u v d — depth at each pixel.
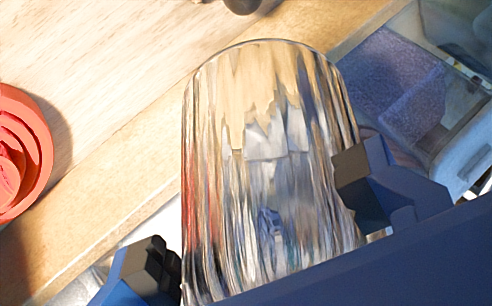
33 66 0.432
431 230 0.095
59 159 0.505
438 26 0.648
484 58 0.648
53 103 0.466
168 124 0.511
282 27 0.532
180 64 0.526
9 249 0.493
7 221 0.475
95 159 0.517
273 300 0.103
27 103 0.428
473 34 0.594
